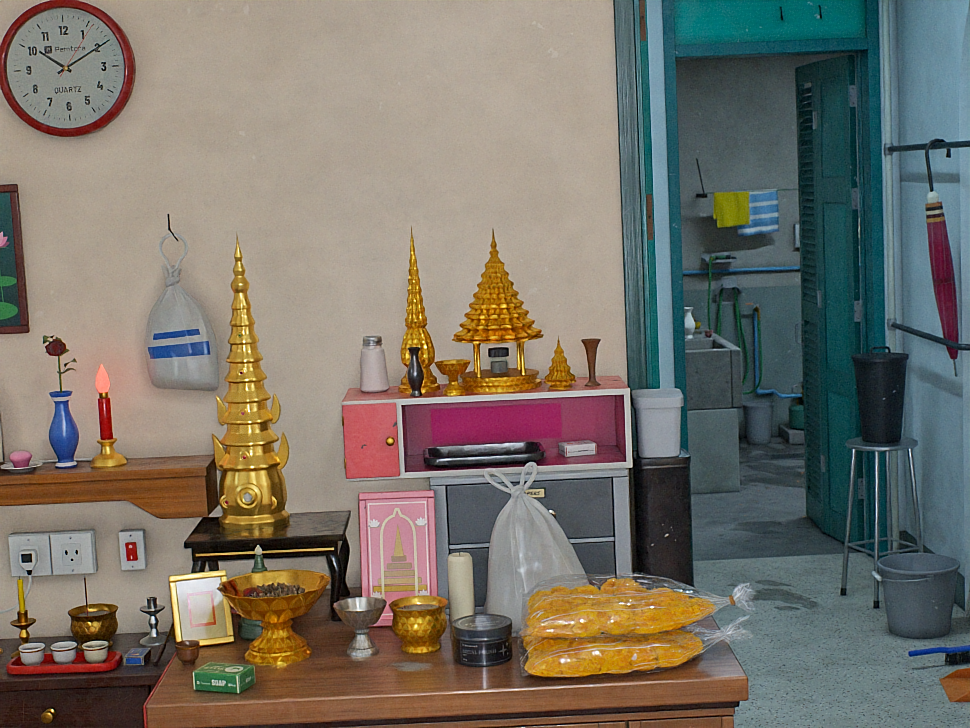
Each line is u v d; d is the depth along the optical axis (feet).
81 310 10.742
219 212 10.687
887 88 22.439
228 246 10.713
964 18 19.959
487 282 10.290
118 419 10.826
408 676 8.890
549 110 10.651
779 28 23.119
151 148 10.634
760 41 23.135
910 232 22.862
